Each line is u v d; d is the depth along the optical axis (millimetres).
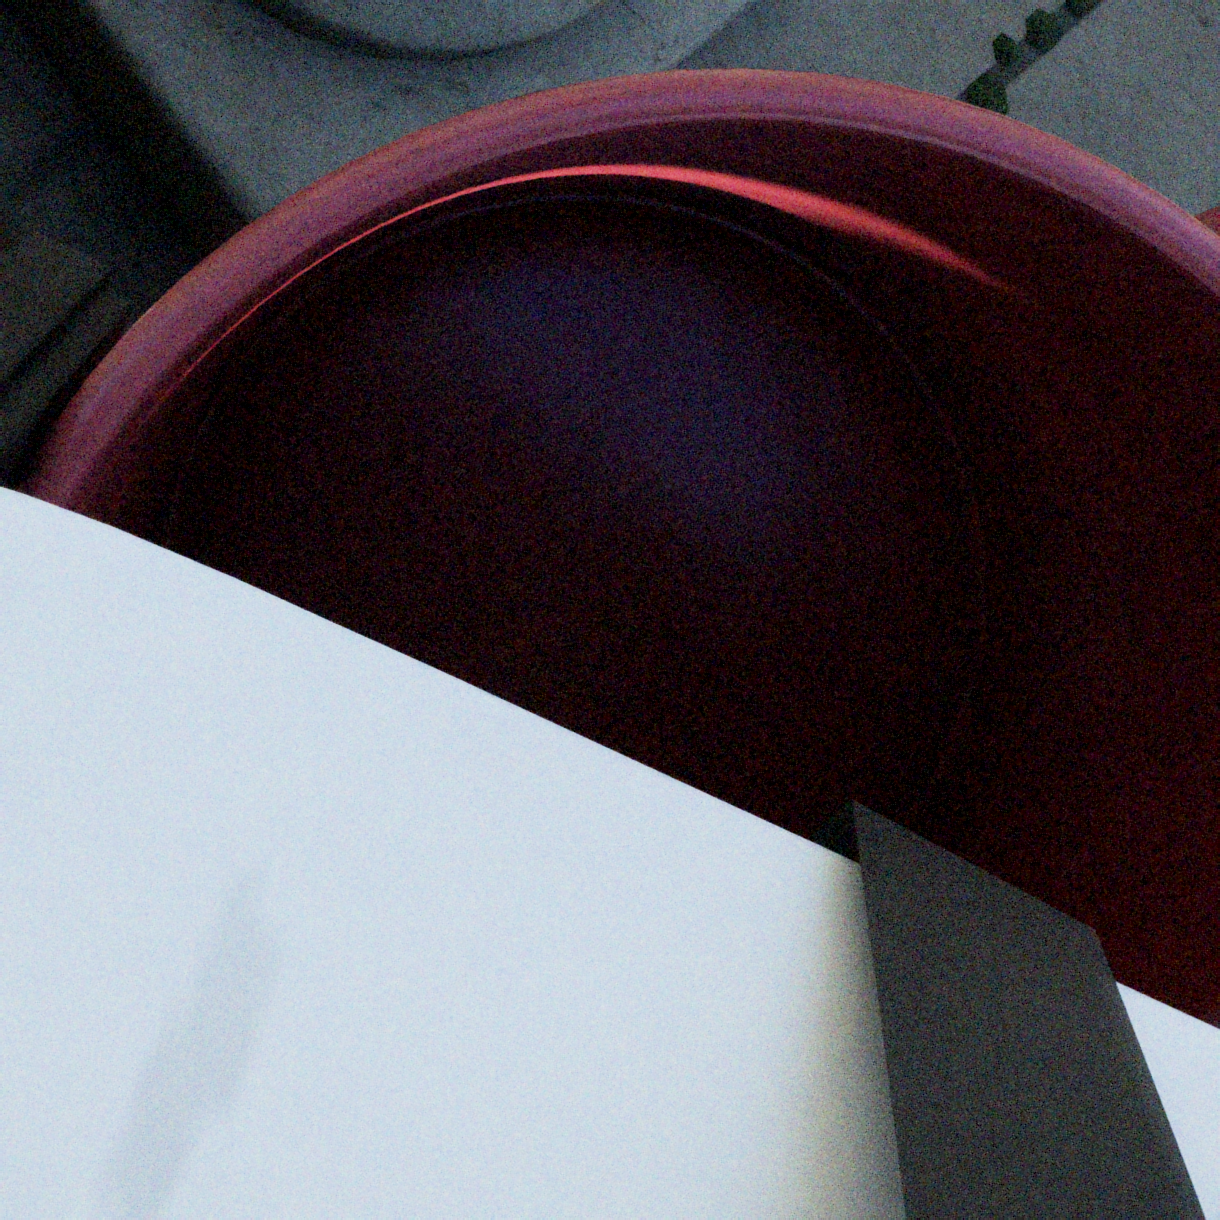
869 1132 52
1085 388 151
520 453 199
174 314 102
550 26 954
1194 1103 62
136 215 1007
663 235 197
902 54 1197
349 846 52
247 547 198
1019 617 196
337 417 197
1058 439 168
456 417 198
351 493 198
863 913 63
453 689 63
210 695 56
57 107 985
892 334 201
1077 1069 56
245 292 103
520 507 199
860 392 201
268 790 53
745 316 199
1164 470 145
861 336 201
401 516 199
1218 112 1309
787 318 199
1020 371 166
